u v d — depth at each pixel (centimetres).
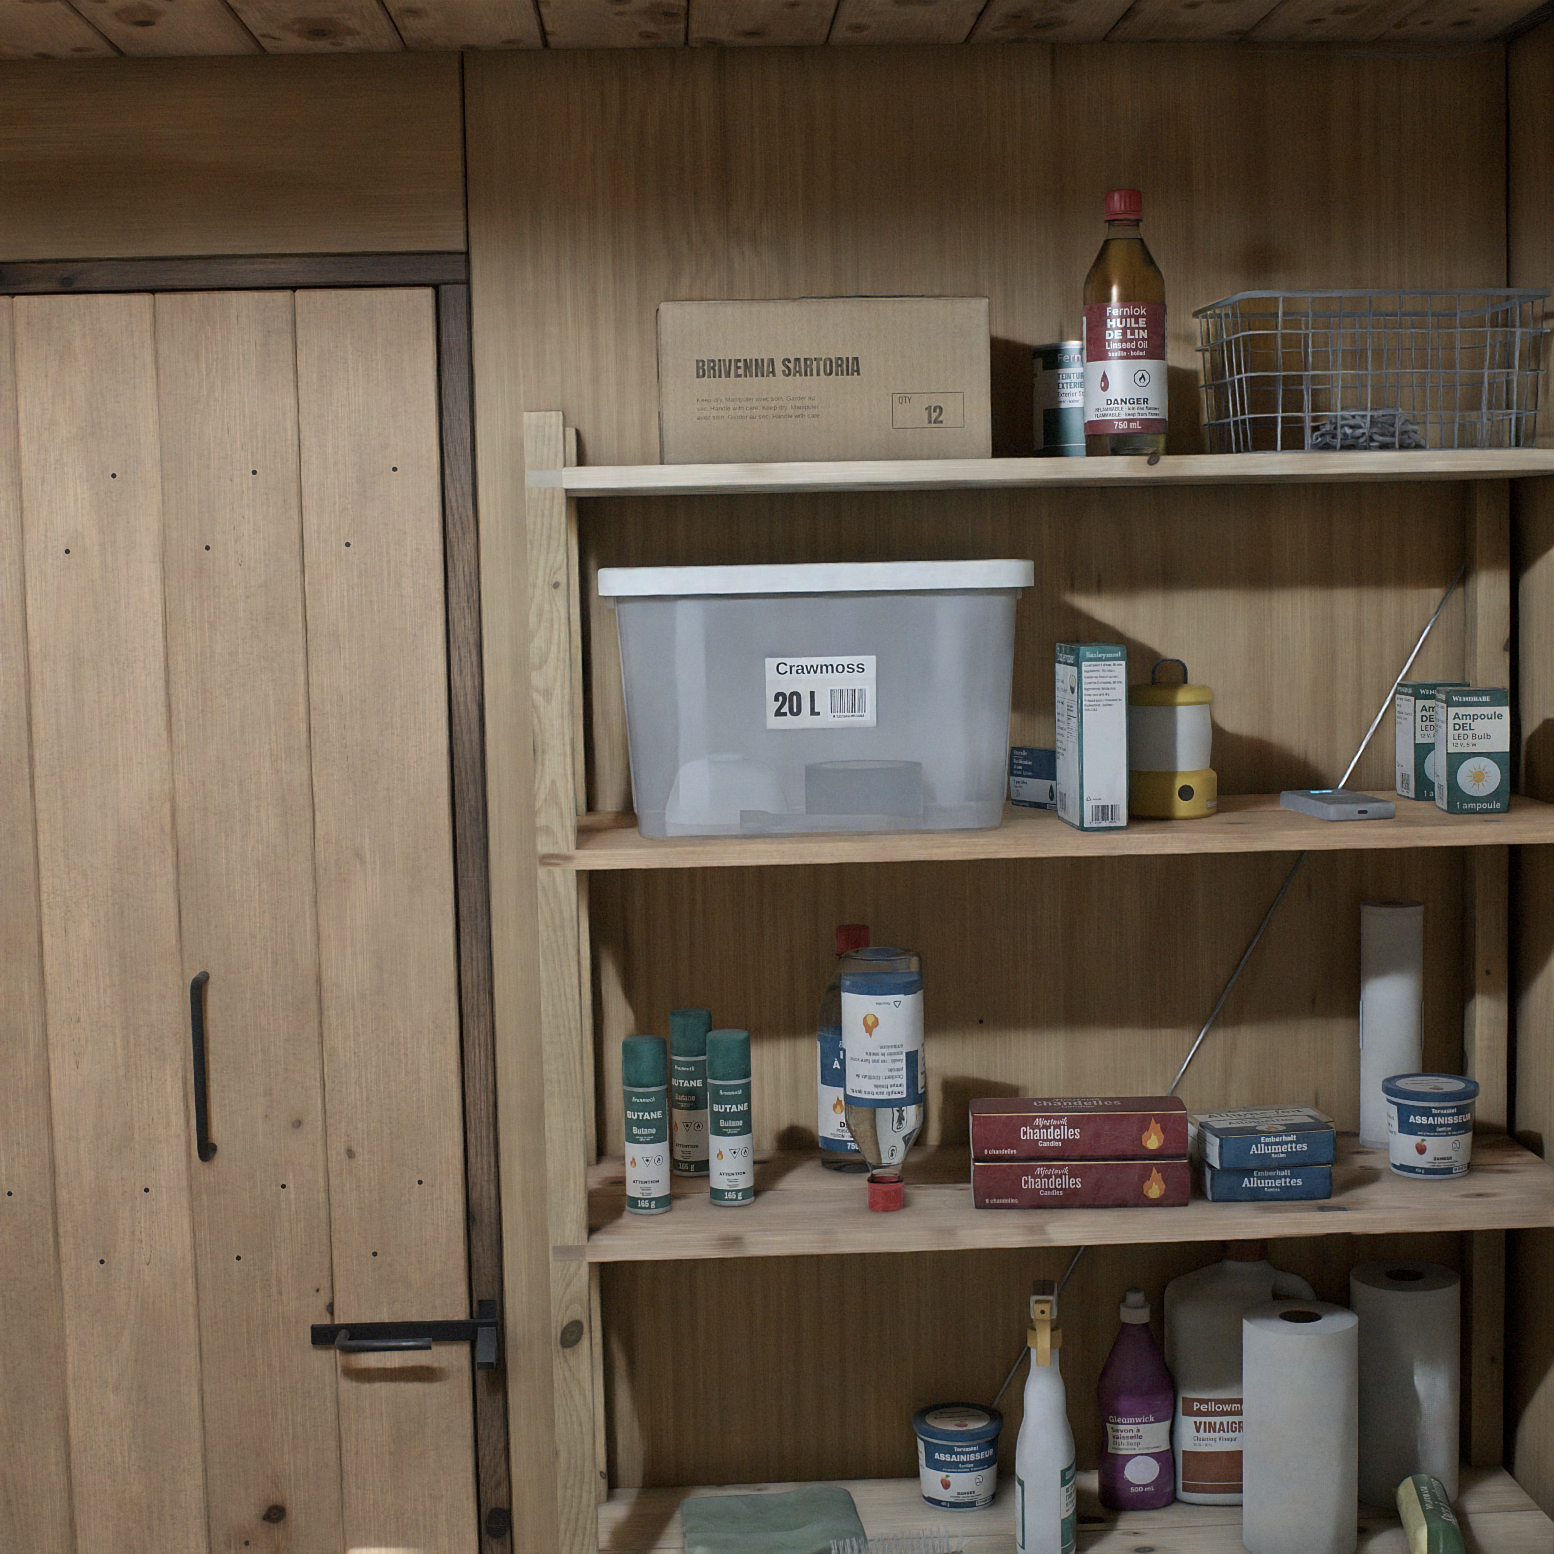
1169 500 252.7
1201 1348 248.3
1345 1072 258.8
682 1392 258.6
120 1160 253.3
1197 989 257.3
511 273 247.6
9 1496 255.8
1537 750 248.3
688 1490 257.6
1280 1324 235.7
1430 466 220.3
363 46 241.8
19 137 244.2
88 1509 256.4
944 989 256.1
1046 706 254.0
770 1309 258.2
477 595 250.1
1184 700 231.9
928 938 255.5
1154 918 256.4
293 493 248.1
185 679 249.2
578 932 221.7
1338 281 251.5
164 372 246.5
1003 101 248.4
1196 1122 244.2
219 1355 255.5
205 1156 248.8
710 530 250.8
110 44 238.2
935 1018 256.3
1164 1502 249.5
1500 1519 244.3
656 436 249.7
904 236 249.1
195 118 244.8
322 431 247.7
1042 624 253.2
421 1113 254.2
